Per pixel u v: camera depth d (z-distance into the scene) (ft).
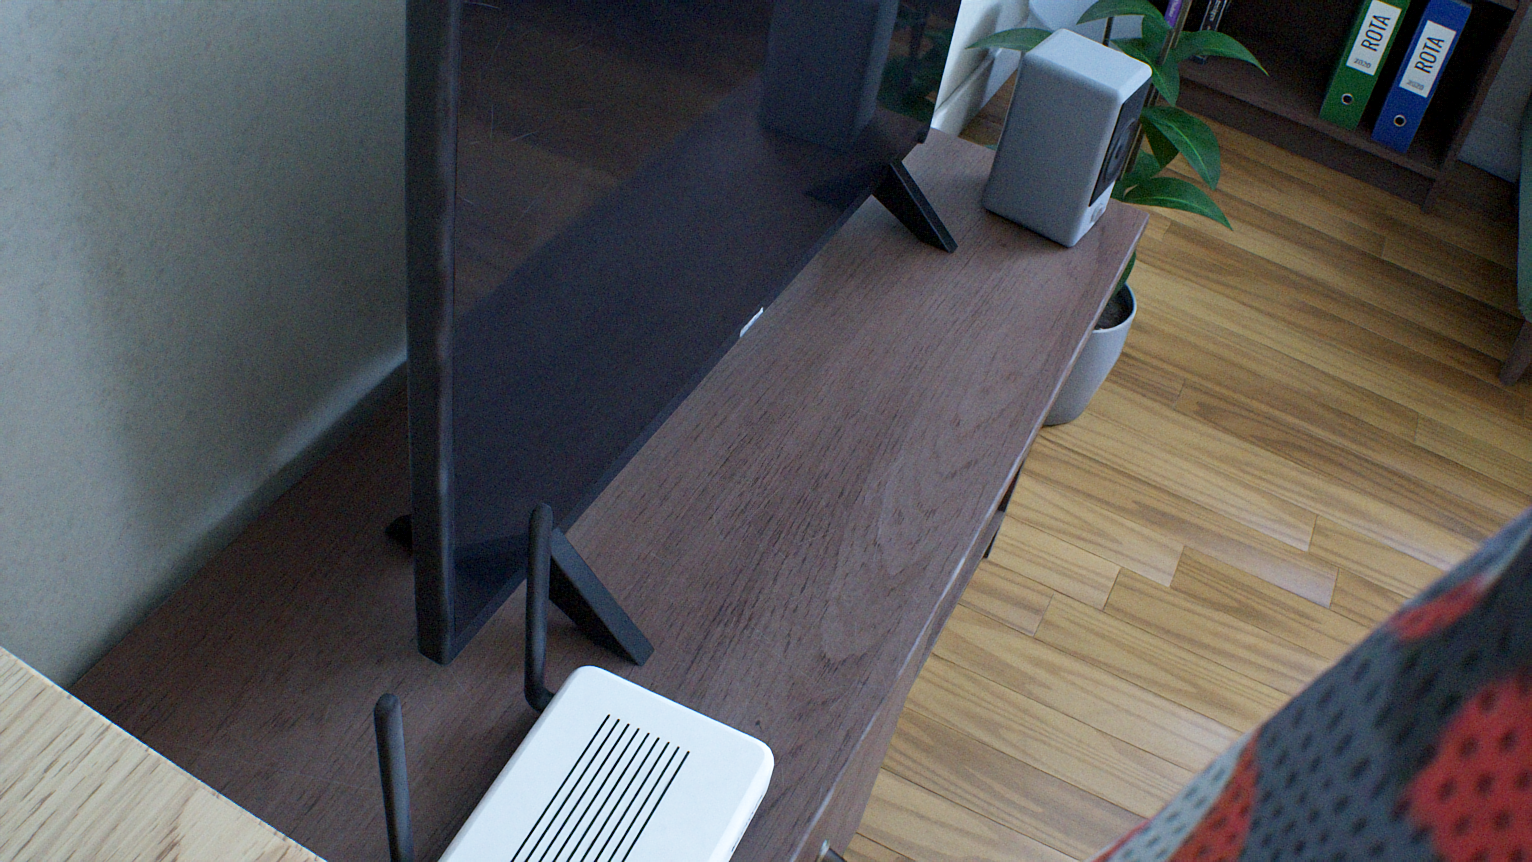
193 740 2.387
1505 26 7.359
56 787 1.299
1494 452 6.379
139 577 2.593
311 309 2.799
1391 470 6.132
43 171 1.959
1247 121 8.344
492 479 2.289
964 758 4.594
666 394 2.928
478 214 1.884
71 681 2.504
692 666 2.718
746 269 3.075
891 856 4.268
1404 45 8.280
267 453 2.857
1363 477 6.059
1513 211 8.360
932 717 4.702
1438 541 5.816
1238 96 8.214
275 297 2.663
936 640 4.669
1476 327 7.205
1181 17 4.929
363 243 2.879
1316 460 6.091
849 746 2.637
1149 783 4.627
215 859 1.280
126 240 2.196
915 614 2.913
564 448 2.528
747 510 3.059
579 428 2.556
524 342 2.190
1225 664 5.089
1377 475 6.087
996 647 4.981
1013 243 4.032
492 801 2.287
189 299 2.415
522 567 2.576
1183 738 4.796
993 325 3.715
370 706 2.516
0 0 1.749
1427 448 6.305
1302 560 5.584
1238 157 8.138
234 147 2.359
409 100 1.712
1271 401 6.361
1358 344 6.856
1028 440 3.390
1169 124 4.942
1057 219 4.015
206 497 2.708
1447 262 7.681
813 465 3.199
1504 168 8.629
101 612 2.518
